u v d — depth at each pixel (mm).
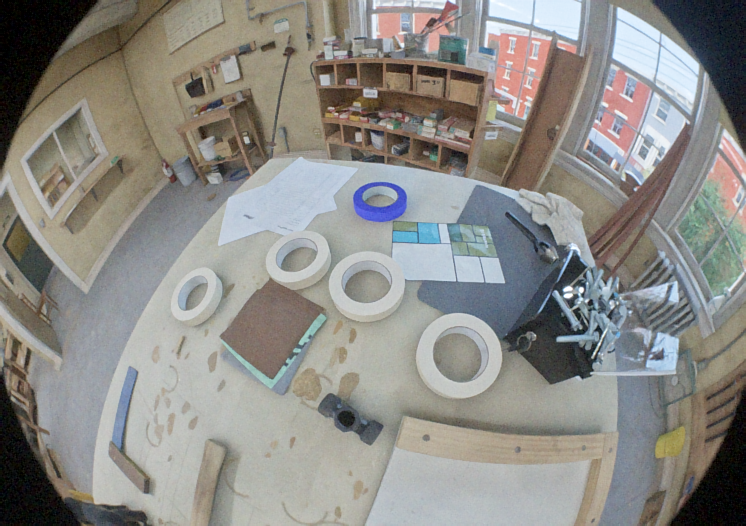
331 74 1278
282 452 235
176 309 336
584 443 171
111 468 125
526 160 1453
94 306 1299
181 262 438
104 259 1679
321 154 2292
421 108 1391
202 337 331
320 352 322
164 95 1548
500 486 181
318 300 374
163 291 390
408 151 1537
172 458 196
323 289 386
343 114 1494
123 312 1281
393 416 267
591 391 244
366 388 291
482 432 212
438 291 372
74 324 1126
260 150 2219
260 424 256
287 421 261
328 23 1212
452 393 258
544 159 1325
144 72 1161
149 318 349
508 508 158
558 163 1399
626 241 1173
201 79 1456
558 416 235
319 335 338
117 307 1309
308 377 300
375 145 1579
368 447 243
